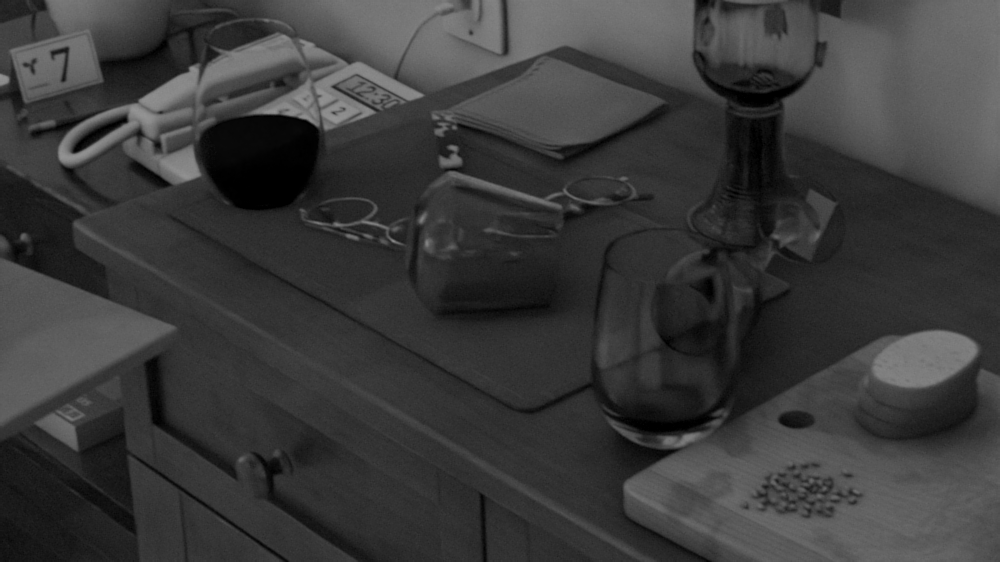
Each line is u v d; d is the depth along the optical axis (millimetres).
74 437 2303
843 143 1841
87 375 1489
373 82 2112
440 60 2202
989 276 1643
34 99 2238
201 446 1770
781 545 1329
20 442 2331
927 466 1396
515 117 1883
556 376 1535
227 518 1767
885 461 1402
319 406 1606
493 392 1520
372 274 1666
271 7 2388
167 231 1740
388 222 1737
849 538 1334
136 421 1819
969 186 1757
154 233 1738
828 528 1343
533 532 1460
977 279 1640
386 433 1523
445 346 1574
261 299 1644
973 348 1431
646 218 1730
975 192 1754
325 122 2069
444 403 1515
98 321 1549
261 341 1605
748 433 1434
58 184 2078
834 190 1768
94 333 1535
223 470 1742
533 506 1423
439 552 1565
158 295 1695
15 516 2380
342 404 1552
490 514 1490
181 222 1753
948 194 1775
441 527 1553
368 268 1674
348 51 2310
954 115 1746
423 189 1784
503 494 1444
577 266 1668
